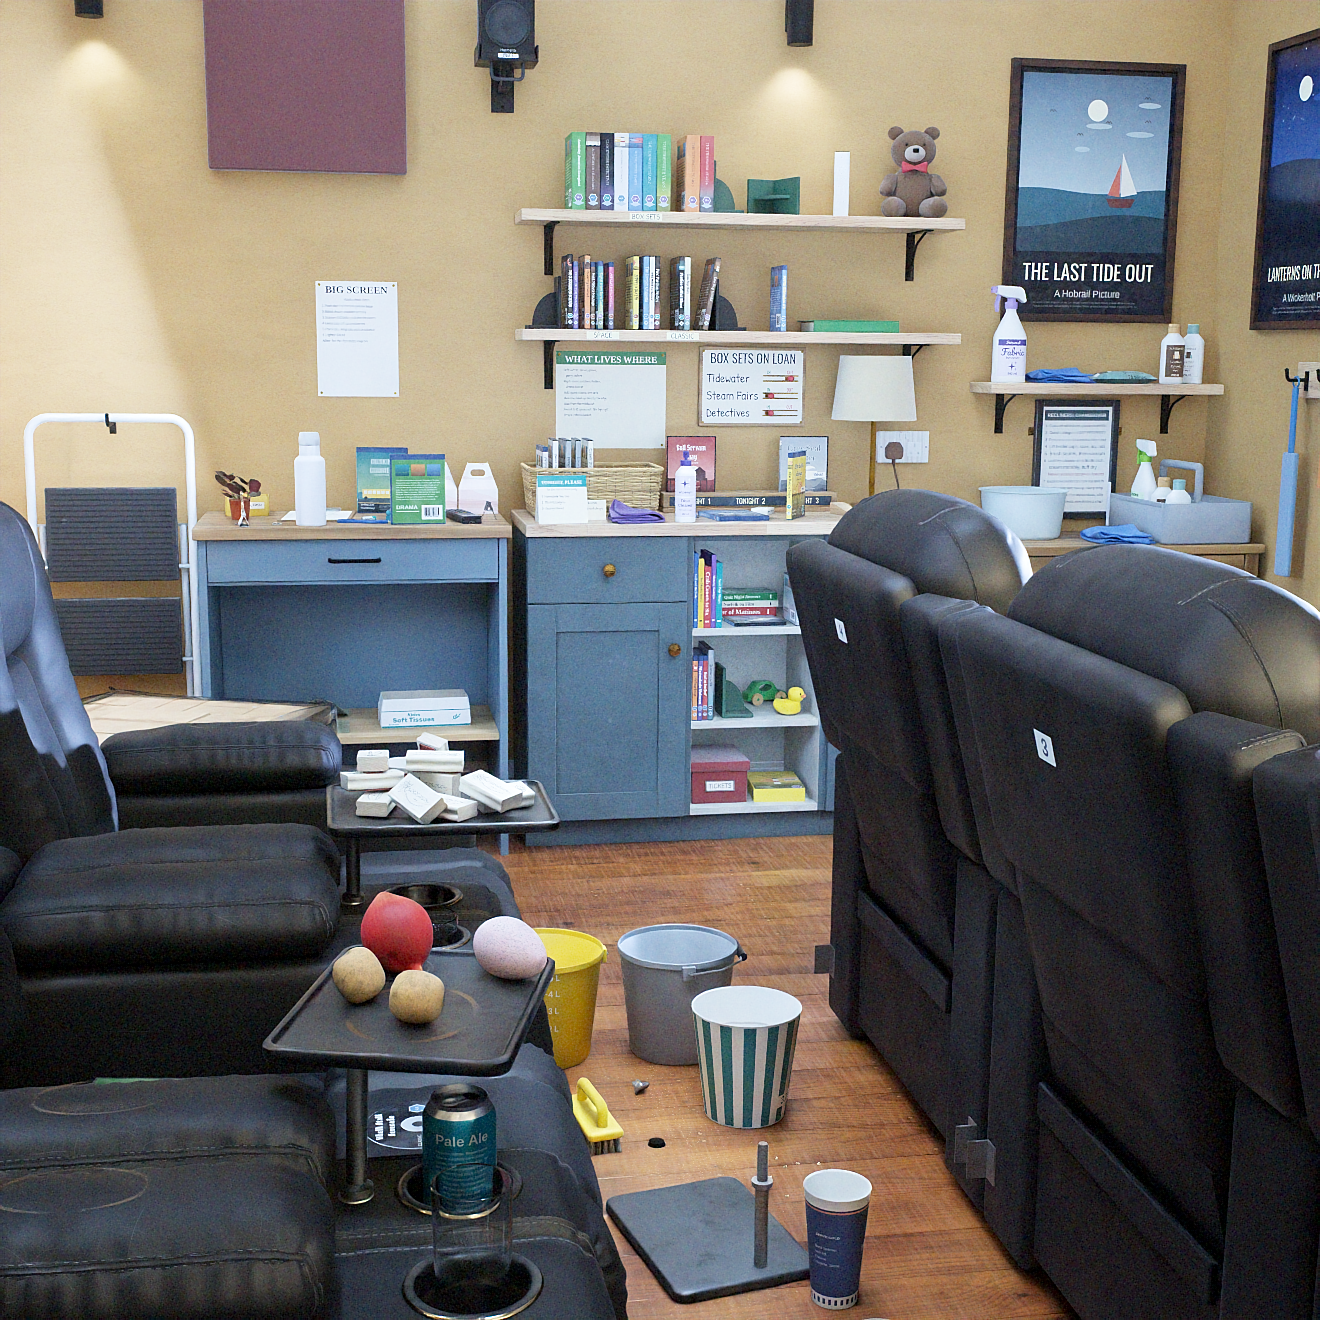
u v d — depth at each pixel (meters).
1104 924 1.955
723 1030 2.862
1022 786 2.113
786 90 4.657
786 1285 2.420
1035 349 4.902
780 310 4.593
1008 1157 2.444
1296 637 1.725
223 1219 1.304
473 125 4.535
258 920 2.097
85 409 4.493
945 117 4.744
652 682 4.469
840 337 4.607
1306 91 4.452
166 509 4.467
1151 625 1.831
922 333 4.646
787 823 4.655
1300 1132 1.698
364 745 4.728
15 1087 2.087
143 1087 1.518
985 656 2.120
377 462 4.551
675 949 3.314
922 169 4.625
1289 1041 1.643
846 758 3.054
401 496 4.276
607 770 4.490
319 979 1.682
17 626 2.530
